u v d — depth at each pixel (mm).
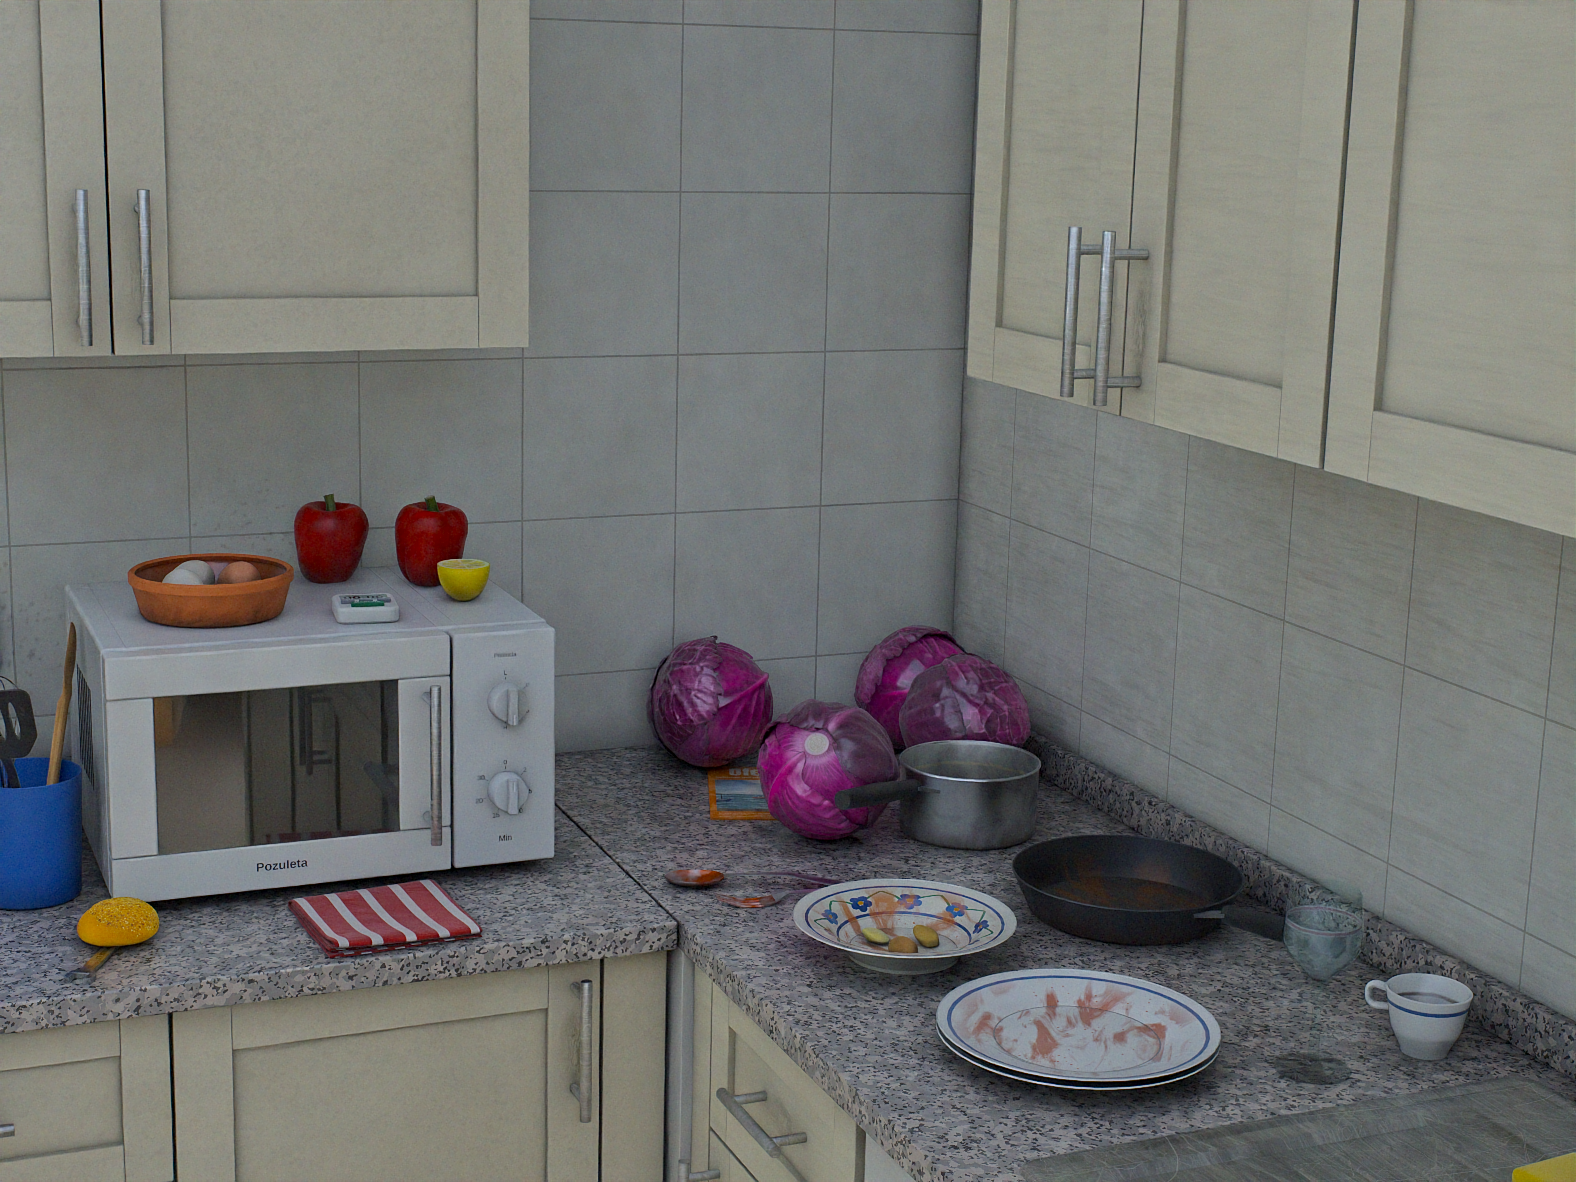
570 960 2330
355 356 2747
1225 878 2448
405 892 2402
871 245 2977
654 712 2873
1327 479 2349
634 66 2808
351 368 2749
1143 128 2009
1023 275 2236
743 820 2699
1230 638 2526
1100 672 2786
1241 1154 1886
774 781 2577
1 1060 2158
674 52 2824
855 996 2187
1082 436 2792
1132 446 2689
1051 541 2877
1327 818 2382
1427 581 2213
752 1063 2272
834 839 2628
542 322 2828
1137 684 2709
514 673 2446
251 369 2703
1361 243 1740
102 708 2321
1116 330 2069
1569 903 2059
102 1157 2215
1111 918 2314
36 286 2282
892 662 2943
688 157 2858
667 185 2854
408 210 2409
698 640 2886
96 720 2376
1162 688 2660
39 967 2205
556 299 2829
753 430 2966
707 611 2992
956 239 3022
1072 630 2842
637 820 2689
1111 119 2056
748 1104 2289
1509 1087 2017
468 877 2483
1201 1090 2001
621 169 2828
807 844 2620
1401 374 1718
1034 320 2221
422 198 2412
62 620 2678
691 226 2877
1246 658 2500
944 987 2214
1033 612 2930
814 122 2913
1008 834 2619
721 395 2939
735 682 2843
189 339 2342
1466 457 1645
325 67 2347
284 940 2290
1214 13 1914
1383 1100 1981
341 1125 2312
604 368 2871
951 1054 2061
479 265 2442
